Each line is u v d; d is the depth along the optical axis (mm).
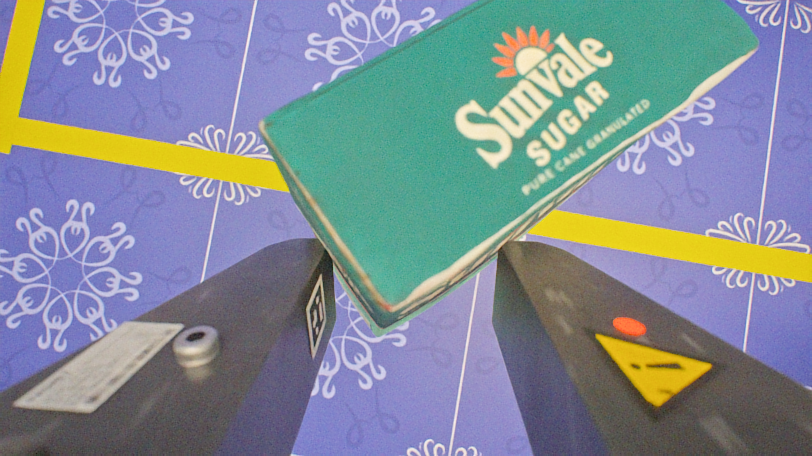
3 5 369
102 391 53
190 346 57
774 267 355
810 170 360
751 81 364
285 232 358
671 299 354
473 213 61
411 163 63
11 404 51
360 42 366
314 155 63
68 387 54
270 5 368
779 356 352
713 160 360
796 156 360
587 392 53
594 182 360
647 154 361
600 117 68
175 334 65
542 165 65
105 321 354
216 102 364
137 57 366
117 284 356
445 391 351
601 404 51
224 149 362
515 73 69
